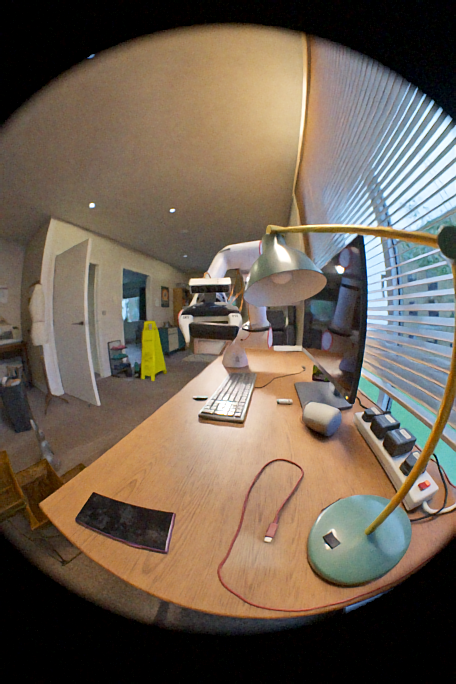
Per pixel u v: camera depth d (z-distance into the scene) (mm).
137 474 233
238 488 223
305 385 619
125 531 108
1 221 769
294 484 218
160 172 1340
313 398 509
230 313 382
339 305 363
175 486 221
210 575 68
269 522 151
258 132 890
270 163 1287
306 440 332
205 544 117
